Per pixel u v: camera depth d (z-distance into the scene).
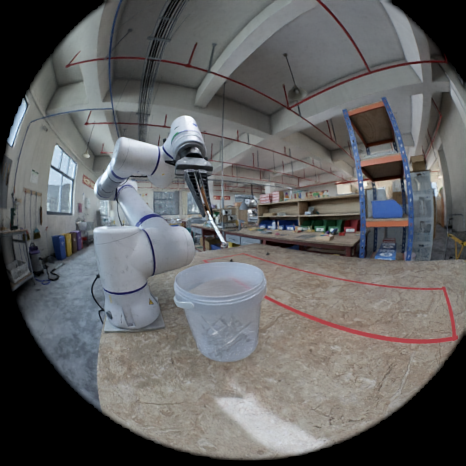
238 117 3.452
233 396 0.129
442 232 2.248
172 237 0.468
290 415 0.072
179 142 0.354
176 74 2.180
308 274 0.716
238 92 3.071
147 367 0.156
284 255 1.121
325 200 1.883
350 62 1.651
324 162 6.390
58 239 1.601
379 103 0.654
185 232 0.529
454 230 1.597
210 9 0.821
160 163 0.422
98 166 4.744
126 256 0.309
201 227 3.435
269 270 0.831
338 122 4.097
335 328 0.293
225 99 3.241
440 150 2.336
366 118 0.897
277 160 8.367
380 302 0.328
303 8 0.599
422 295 0.229
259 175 10.441
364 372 0.114
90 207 4.592
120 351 0.165
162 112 2.568
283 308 0.446
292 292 0.552
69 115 1.621
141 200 0.627
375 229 1.343
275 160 8.368
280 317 0.397
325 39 1.296
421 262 0.442
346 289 0.489
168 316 0.378
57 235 1.733
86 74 0.722
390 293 0.349
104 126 2.282
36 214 0.924
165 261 0.419
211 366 0.207
